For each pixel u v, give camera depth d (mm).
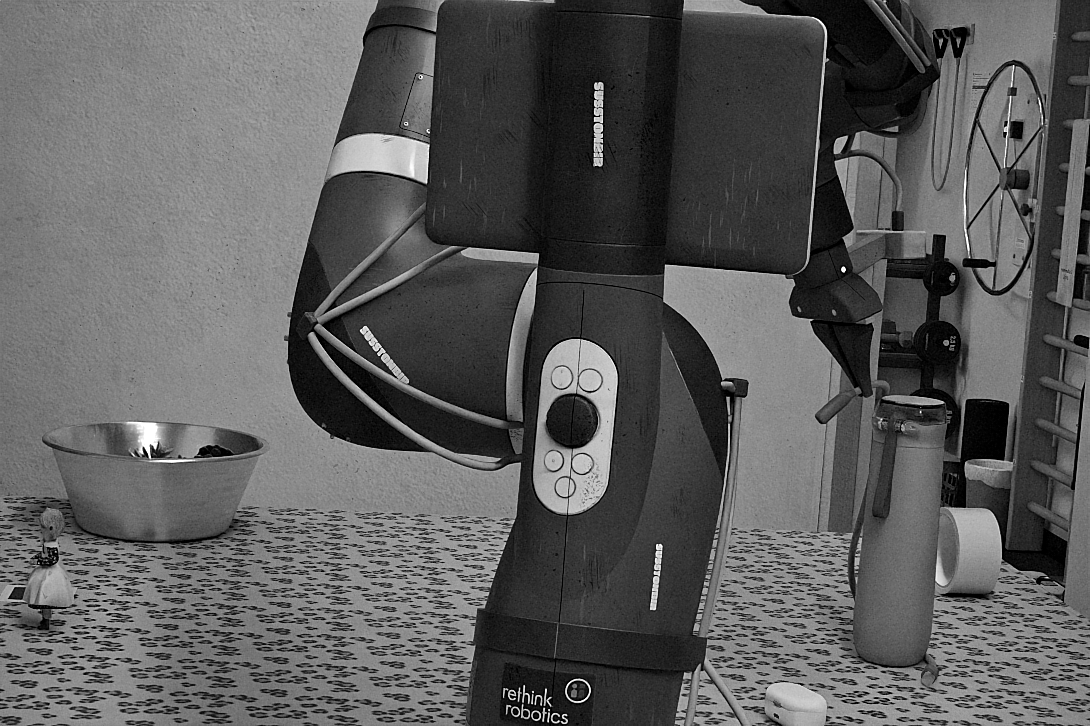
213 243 3299
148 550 2307
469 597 2190
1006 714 1888
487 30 1402
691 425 1396
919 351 8091
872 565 2014
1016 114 7719
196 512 2342
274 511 2558
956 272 8096
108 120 3255
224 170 3286
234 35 3262
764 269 1370
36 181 3253
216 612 2061
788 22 1350
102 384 3305
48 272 3273
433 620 2086
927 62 1816
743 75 1357
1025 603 2332
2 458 3301
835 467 4876
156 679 1821
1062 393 7153
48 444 2342
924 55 1809
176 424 2524
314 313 1461
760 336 3426
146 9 3241
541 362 1362
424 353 1436
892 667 2023
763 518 3466
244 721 1719
